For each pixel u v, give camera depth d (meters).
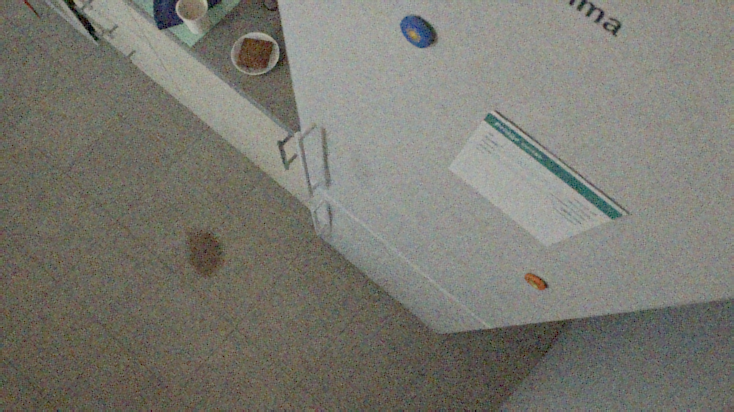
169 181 1.960
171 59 1.406
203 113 1.733
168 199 1.941
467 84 0.459
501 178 0.551
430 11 0.413
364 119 0.691
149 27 1.286
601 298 0.622
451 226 0.793
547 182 0.493
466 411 1.772
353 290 1.871
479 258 0.822
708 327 1.087
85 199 1.933
